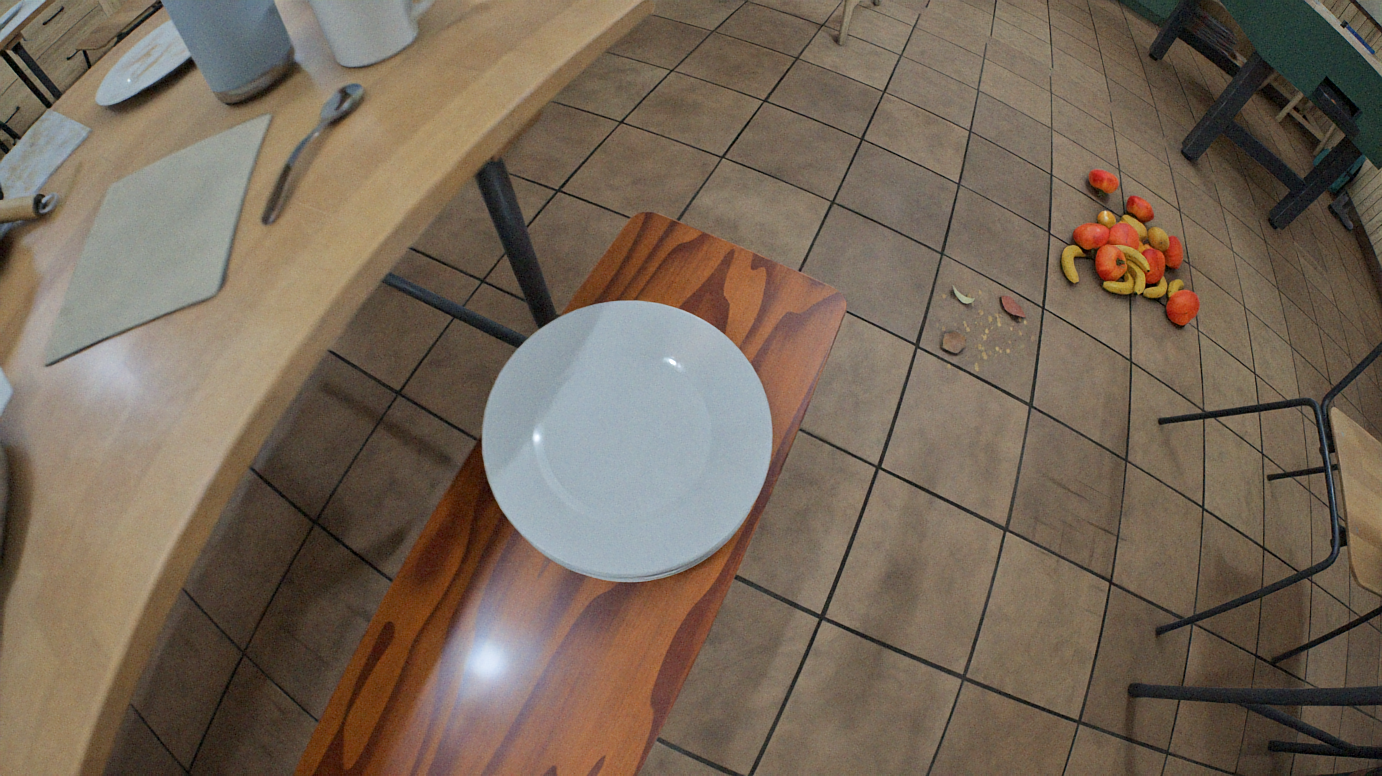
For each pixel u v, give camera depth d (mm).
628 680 436
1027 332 1183
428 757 392
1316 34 874
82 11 1374
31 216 261
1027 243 1308
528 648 440
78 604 168
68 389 214
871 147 1403
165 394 219
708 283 604
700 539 429
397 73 329
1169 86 1985
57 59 1382
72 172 295
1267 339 1291
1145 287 1300
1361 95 878
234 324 238
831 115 1452
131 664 171
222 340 234
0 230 263
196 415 216
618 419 479
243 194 275
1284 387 1213
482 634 441
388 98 316
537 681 429
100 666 159
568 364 494
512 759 399
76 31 1405
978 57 1728
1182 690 703
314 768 372
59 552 176
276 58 310
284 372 233
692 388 496
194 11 233
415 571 458
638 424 478
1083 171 1491
